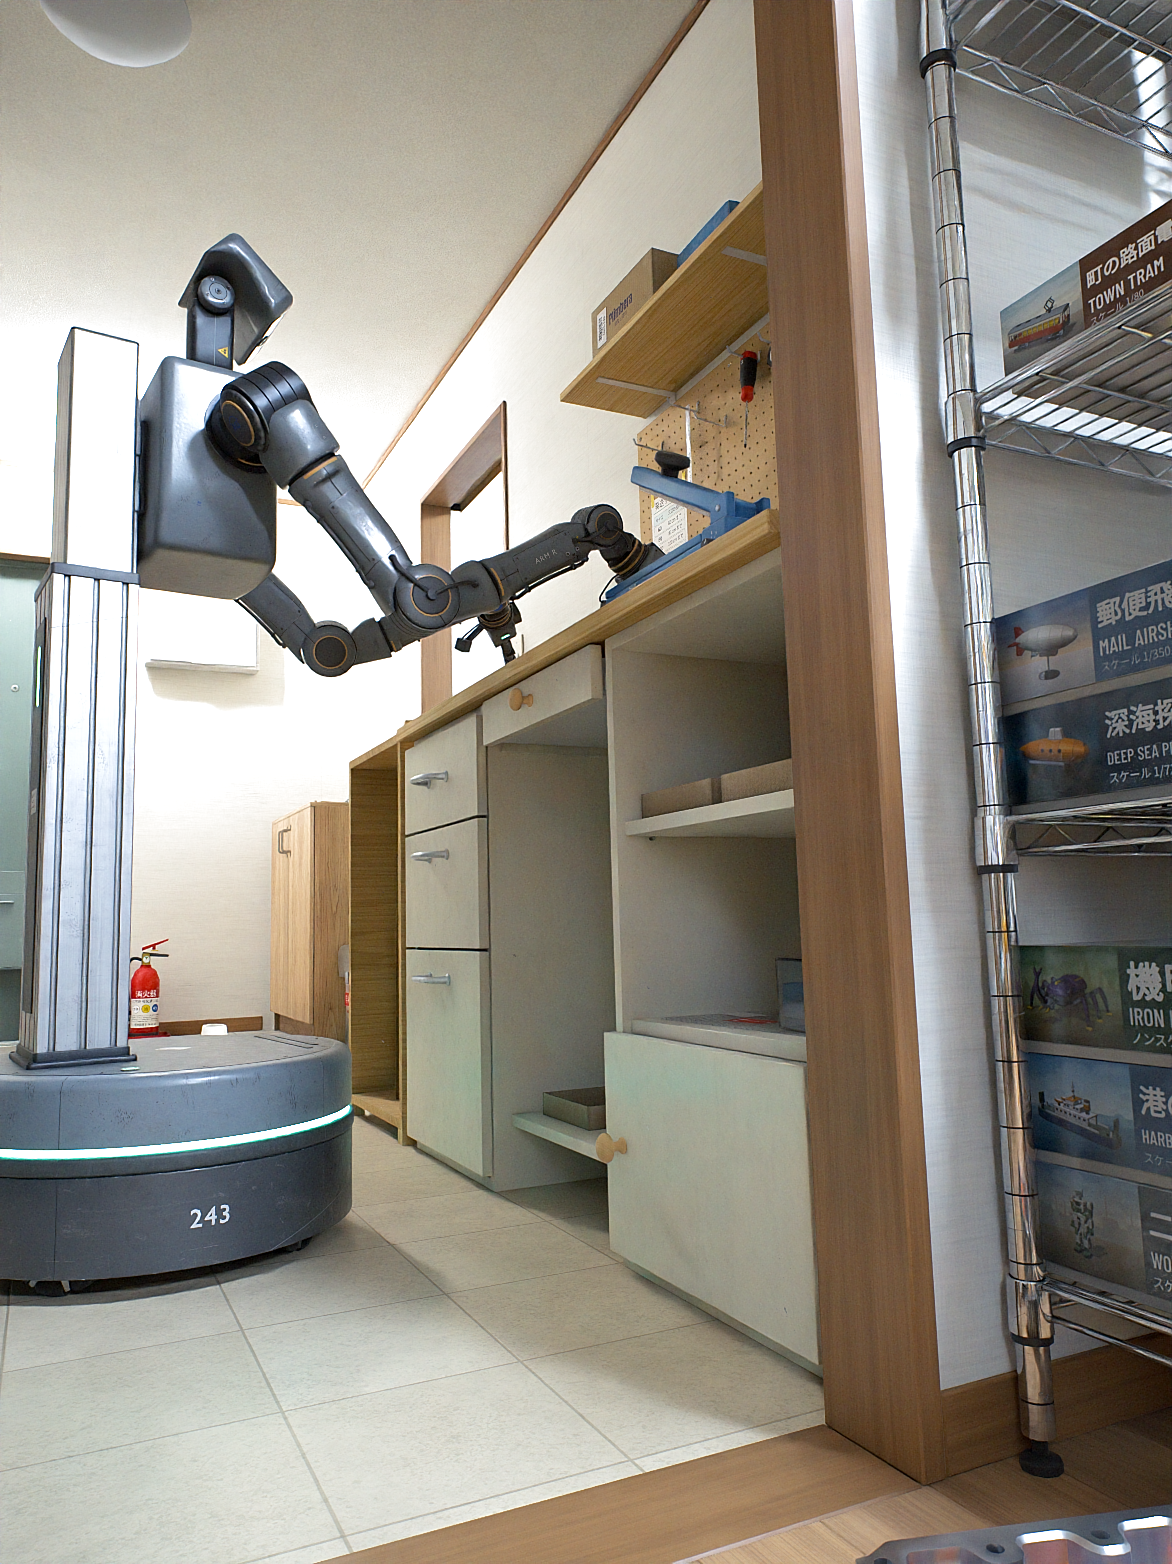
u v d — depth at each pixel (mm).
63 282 3366
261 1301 1271
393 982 2604
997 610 980
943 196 966
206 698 4844
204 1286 1331
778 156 1042
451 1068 1909
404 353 3836
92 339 1547
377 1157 2054
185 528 1529
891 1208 860
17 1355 1127
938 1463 828
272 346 3767
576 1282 1309
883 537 920
